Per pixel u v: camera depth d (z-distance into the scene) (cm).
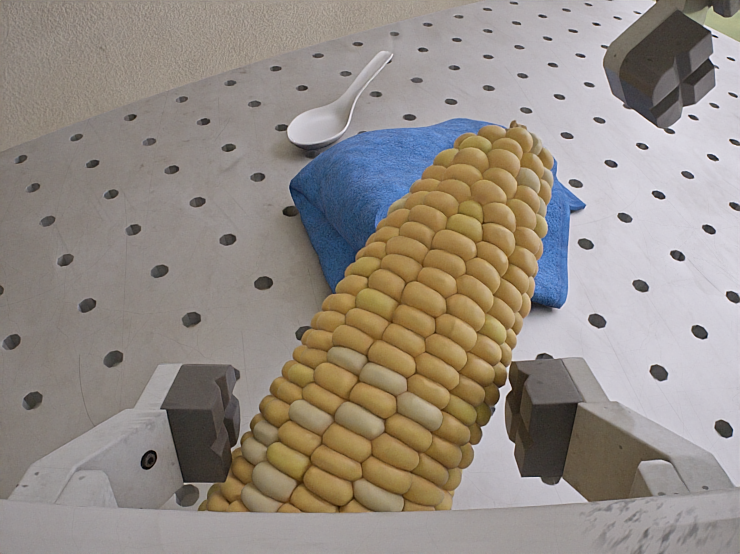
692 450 8.3
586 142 49.2
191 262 37.6
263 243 39.0
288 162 45.4
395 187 32.7
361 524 6.4
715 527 6.0
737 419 30.6
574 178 45.5
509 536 6.1
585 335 34.6
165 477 9.9
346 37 61.7
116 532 6.1
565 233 39.0
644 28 10.6
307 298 35.8
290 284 36.6
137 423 9.2
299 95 52.6
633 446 8.8
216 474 10.4
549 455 10.3
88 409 29.8
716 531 5.9
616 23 69.5
